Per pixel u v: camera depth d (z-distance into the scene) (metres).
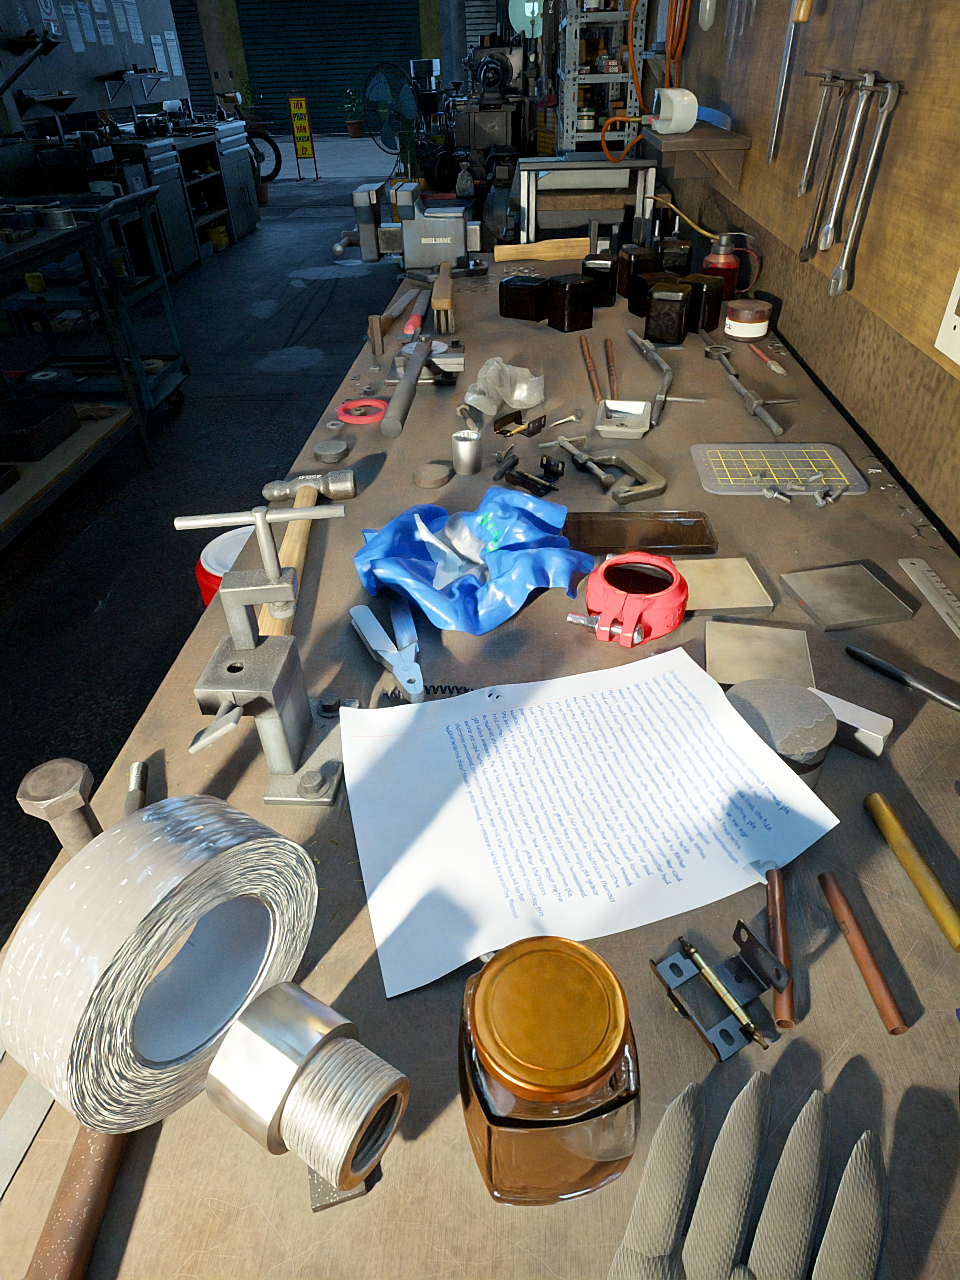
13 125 3.829
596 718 0.568
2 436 2.445
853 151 0.963
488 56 5.666
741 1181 0.312
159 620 2.175
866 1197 0.301
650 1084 0.368
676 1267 0.298
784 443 0.944
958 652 0.620
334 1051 0.330
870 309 0.908
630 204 2.370
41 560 2.459
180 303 5.054
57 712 1.876
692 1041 0.383
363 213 1.638
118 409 2.856
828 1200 0.329
